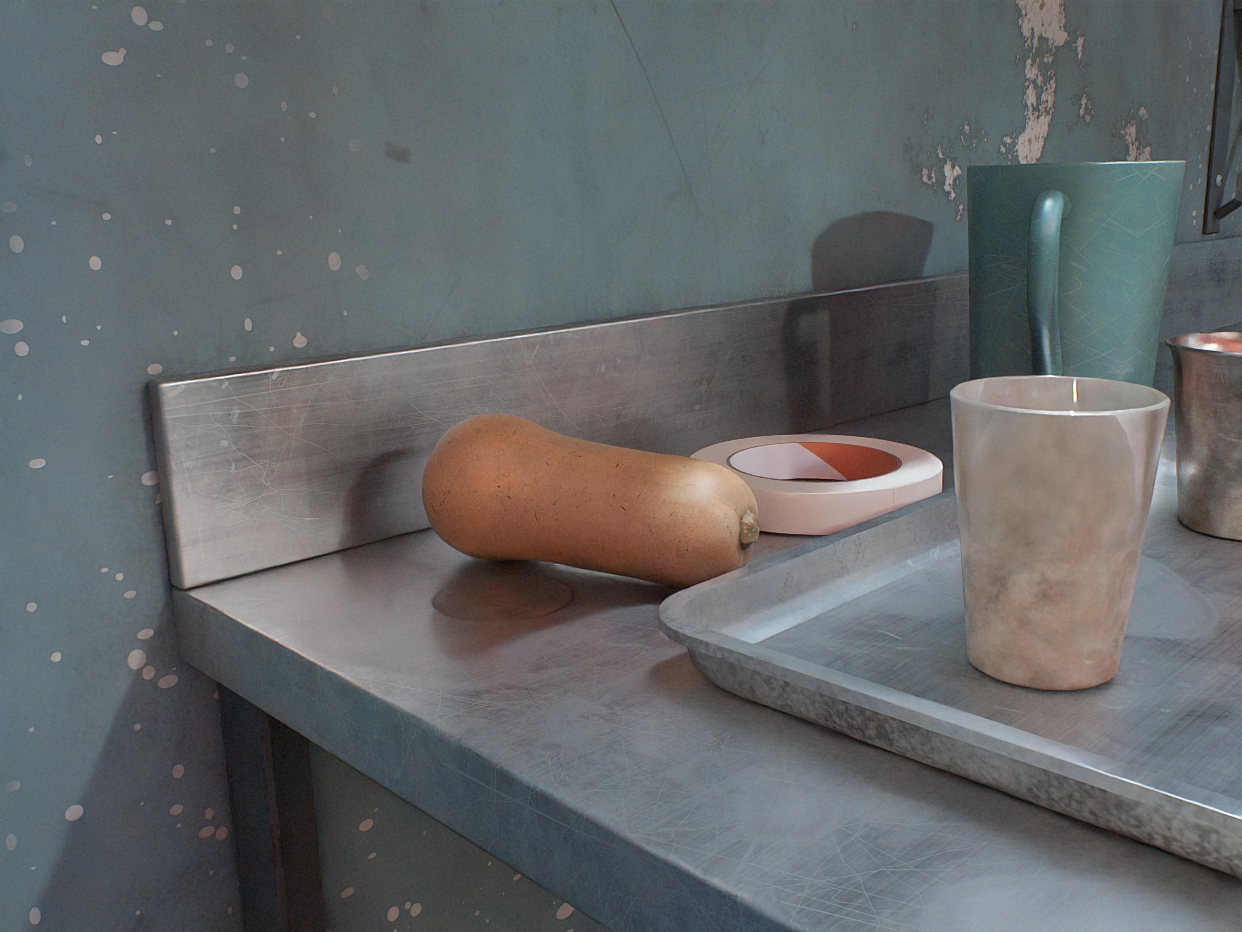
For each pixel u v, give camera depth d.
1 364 0.412
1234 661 0.364
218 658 0.443
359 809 0.543
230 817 0.499
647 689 0.363
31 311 0.416
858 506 0.505
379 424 0.504
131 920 0.476
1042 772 0.282
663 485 0.431
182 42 0.436
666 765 0.316
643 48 0.587
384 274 0.508
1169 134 0.992
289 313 0.482
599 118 0.575
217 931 0.503
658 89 0.598
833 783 0.305
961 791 0.300
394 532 0.518
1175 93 0.988
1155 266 0.612
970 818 0.288
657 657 0.386
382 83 0.494
